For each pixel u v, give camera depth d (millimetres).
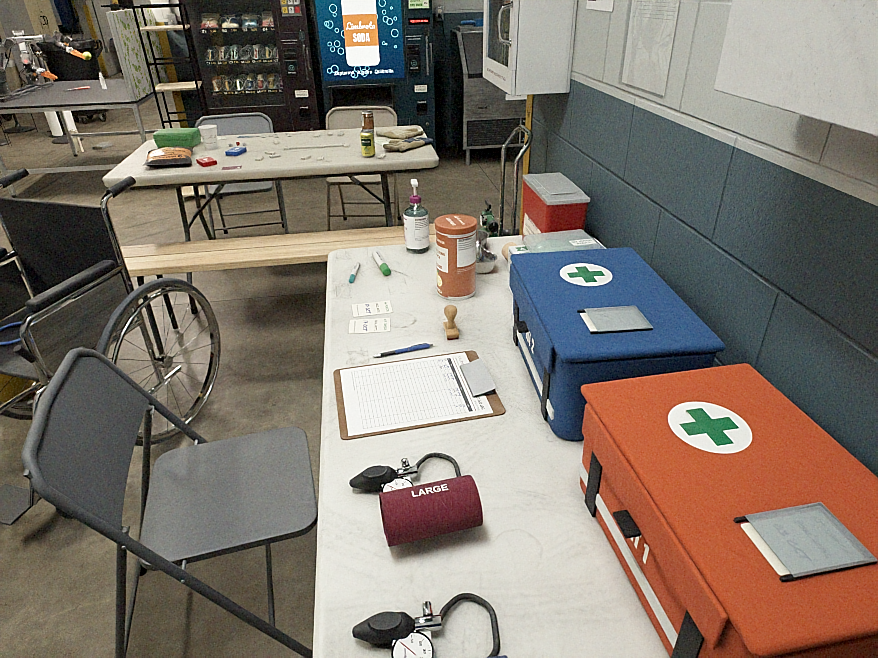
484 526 891
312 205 4422
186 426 1513
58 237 1910
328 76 4582
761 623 550
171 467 1437
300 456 1460
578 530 881
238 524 1281
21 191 4882
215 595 1225
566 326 1024
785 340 944
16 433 2223
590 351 954
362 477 942
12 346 1837
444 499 835
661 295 1116
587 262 1251
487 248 1807
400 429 1083
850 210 796
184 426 1508
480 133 5125
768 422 795
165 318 2967
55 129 6583
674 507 672
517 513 912
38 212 1879
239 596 1612
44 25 8871
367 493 954
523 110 5079
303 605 1585
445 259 1468
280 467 1429
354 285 1607
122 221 4207
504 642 735
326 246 2573
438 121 5729
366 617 768
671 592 684
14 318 1993
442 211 4248
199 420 2267
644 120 1331
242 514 1305
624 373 974
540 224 1629
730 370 901
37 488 983
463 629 751
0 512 1683
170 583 1651
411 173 5098
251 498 1345
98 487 1118
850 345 817
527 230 1760
